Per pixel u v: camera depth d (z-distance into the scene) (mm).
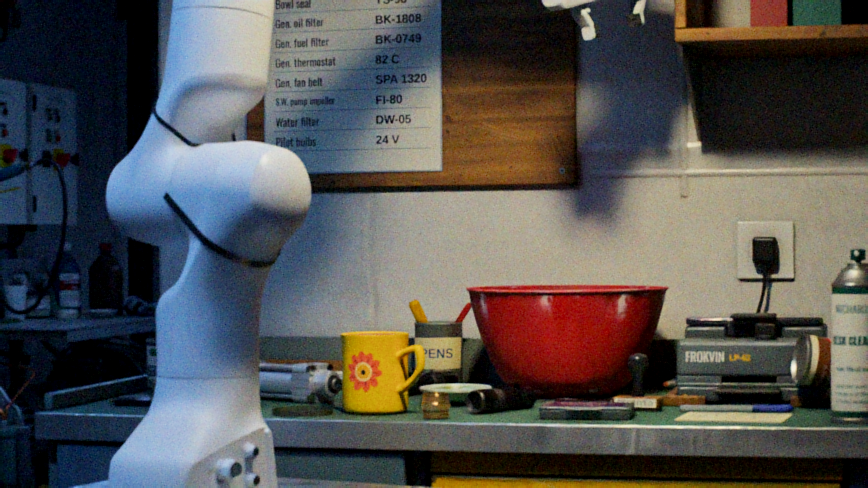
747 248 2588
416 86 2701
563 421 2138
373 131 2720
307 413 2214
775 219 2586
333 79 2734
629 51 2635
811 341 2215
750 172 2590
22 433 4636
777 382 2286
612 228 2647
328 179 2741
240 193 1805
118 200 1910
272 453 1883
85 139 6254
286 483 2066
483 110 2677
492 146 2675
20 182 5156
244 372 1871
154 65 6651
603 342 2376
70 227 6139
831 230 2565
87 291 6270
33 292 5268
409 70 2703
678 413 2215
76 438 2271
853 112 2553
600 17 2645
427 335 2602
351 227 2750
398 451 2169
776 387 2286
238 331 1863
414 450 2158
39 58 5905
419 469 2182
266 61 1903
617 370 2408
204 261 1836
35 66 5877
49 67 5977
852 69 2552
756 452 2052
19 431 4631
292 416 2214
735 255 2602
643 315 2401
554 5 2247
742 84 2594
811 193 2571
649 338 2438
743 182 2596
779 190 2583
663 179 2626
